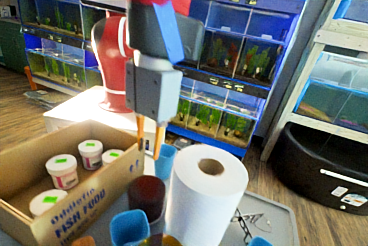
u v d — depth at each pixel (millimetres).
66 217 314
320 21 1724
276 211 527
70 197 308
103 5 665
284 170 1856
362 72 1820
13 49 2865
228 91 1899
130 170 479
